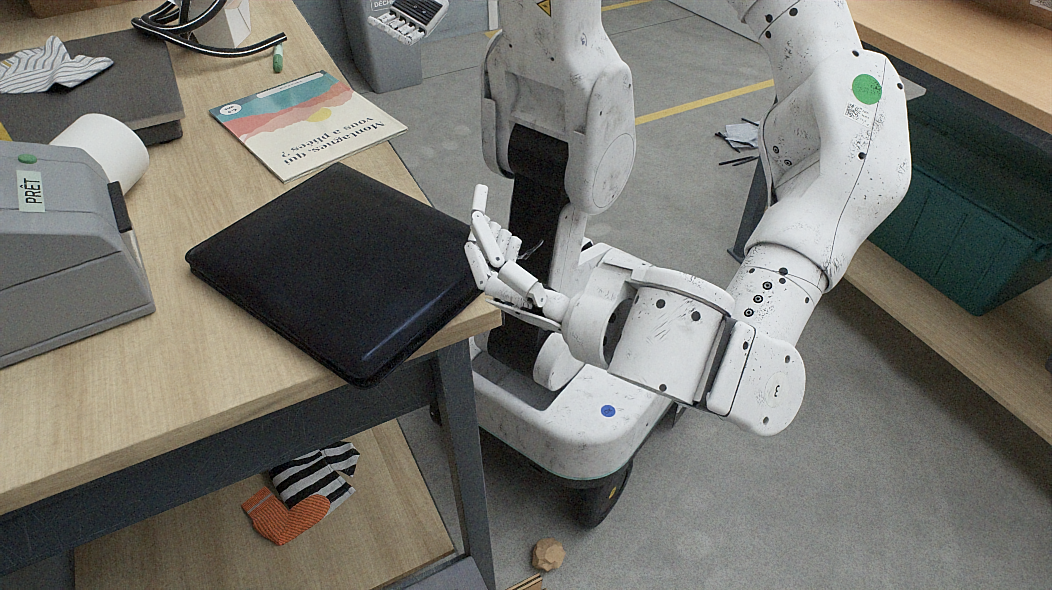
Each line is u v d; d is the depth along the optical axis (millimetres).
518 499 1584
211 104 1143
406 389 899
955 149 1725
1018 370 1590
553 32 882
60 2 1425
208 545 1282
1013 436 1695
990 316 1719
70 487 652
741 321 517
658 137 2736
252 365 726
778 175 685
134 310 761
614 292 553
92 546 1281
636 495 1589
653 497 1585
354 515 1326
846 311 2019
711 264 2176
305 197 895
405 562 1257
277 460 869
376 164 1005
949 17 1489
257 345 746
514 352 1297
